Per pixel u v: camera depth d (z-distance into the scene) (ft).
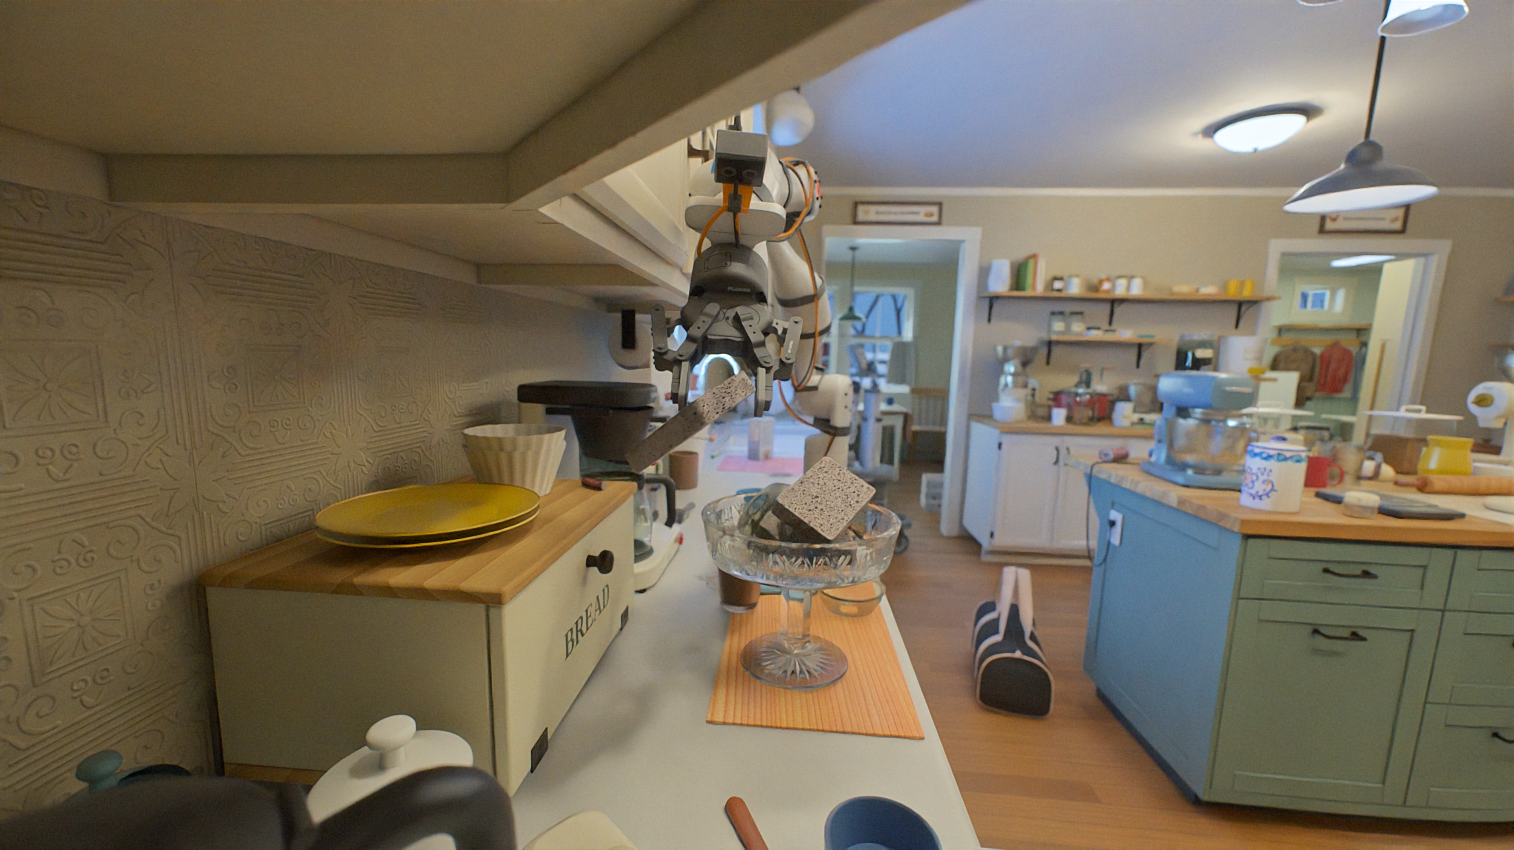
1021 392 12.197
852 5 0.504
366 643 1.465
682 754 1.737
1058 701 7.143
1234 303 12.555
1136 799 5.574
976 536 12.584
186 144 1.186
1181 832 5.203
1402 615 4.850
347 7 0.690
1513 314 12.135
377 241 2.088
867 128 9.499
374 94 0.925
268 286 1.687
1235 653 5.011
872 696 2.043
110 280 1.302
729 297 1.717
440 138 1.112
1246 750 5.140
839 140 10.066
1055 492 11.524
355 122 1.042
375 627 1.456
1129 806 5.483
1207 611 5.252
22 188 1.146
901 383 23.417
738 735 1.832
